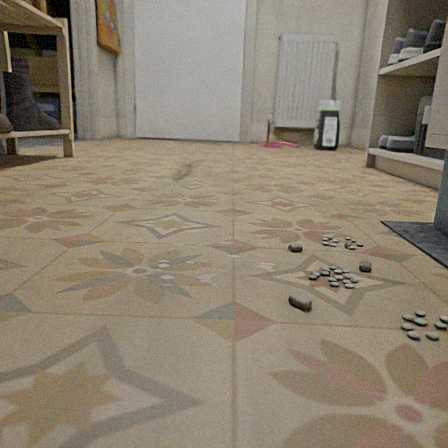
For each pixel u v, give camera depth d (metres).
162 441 0.208
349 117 2.912
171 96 2.893
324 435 0.216
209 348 0.291
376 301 0.382
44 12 1.356
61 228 0.577
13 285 0.384
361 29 2.771
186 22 2.775
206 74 2.854
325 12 2.748
